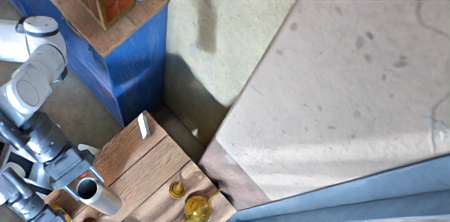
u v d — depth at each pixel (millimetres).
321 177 615
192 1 1034
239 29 949
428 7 287
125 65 1290
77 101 2026
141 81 1531
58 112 2023
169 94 1835
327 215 785
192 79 1450
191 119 1843
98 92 1907
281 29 441
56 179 690
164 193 1220
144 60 1375
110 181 1221
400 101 368
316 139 542
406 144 404
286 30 425
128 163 1224
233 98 1276
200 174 1223
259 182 892
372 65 364
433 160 400
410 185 547
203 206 1053
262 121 643
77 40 1531
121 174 1222
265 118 626
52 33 701
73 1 1107
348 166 525
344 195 728
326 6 358
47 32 692
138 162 1224
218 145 944
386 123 404
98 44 1100
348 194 712
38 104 581
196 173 1223
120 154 1225
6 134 564
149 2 1107
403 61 334
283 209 1090
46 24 692
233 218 1786
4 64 2036
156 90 1775
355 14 339
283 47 451
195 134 1979
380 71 361
